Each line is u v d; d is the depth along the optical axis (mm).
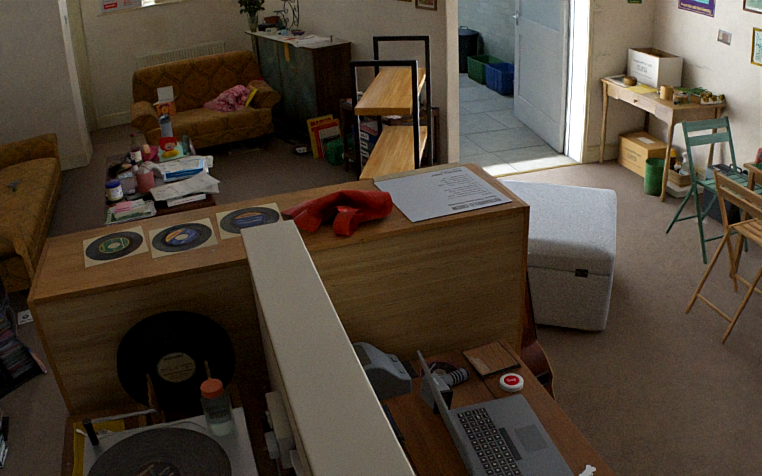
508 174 5113
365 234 1764
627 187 4831
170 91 5717
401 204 1915
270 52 6086
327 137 5598
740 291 3480
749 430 2513
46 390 2949
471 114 6575
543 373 2261
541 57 5588
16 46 5157
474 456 1562
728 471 2328
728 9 4095
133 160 3981
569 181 4963
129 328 1646
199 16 6807
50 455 2550
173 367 1560
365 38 5299
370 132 4941
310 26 6022
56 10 5157
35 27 5151
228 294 1699
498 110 6681
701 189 4689
